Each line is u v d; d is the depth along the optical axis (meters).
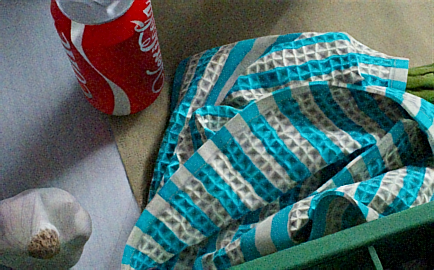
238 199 0.460
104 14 0.428
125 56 0.451
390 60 0.508
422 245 0.443
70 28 0.430
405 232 0.391
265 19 0.563
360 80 0.479
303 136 0.459
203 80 0.513
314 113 0.472
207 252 0.472
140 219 0.450
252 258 0.428
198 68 0.525
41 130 0.529
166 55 0.551
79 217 0.460
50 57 0.554
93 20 0.426
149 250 0.462
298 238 0.439
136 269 0.462
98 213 0.502
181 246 0.464
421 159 0.471
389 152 0.457
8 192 0.510
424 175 0.451
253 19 0.563
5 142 0.526
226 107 0.495
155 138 0.523
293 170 0.454
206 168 0.458
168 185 0.455
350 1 0.568
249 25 0.561
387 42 0.552
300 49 0.497
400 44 0.551
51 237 0.448
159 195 0.454
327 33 0.505
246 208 0.461
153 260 0.467
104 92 0.489
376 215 0.426
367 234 0.388
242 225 0.448
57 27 0.438
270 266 0.383
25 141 0.526
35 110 0.536
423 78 0.494
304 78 0.492
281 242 0.414
